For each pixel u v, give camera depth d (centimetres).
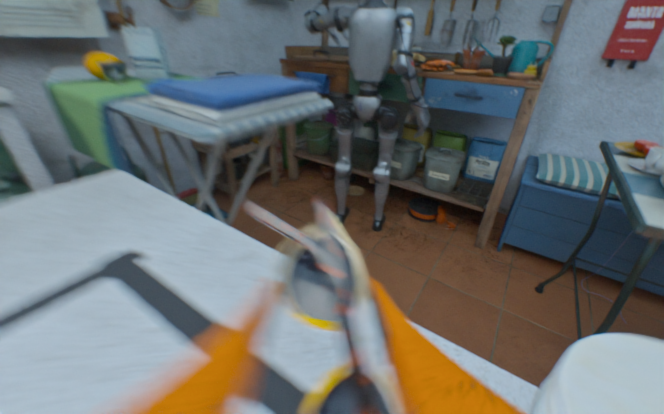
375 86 139.5
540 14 145.1
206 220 41.4
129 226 39.6
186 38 164.8
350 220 181.2
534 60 139.2
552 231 139.3
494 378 23.3
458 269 145.6
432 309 123.5
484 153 169.0
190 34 165.9
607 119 146.8
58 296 28.9
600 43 137.5
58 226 39.0
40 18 106.4
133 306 28.2
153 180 173.1
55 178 135.5
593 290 136.1
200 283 31.0
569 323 119.5
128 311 27.7
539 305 127.2
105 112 61.6
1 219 40.0
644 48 127.9
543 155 151.9
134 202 45.1
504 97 124.8
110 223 40.0
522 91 120.4
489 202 147.7
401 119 208.5
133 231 38.6
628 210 62.1
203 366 8.1
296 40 231.4
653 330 117.9
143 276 31.6
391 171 177.4
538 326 117.8
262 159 242.1
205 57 177.0
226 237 38.2
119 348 24.4
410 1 175.2
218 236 38.3
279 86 58.8
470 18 161.9
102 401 20.9
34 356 23.6
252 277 32.0
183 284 30.8
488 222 152.2
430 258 152.3
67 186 48.9
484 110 131.1
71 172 139.7
